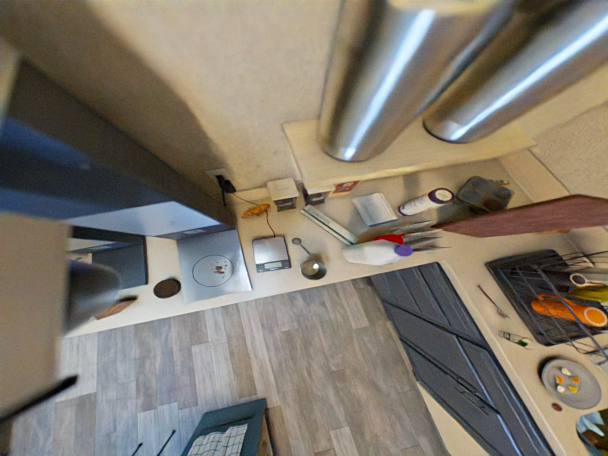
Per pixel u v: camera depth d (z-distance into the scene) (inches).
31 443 44.29
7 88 5.08
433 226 25.05
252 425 39.75
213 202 19.20
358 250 18.13
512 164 27.84
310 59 9.41
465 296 22.83
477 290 22.69
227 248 24.06
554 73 7.66
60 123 6.20
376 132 8.95
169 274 23.48
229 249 24.01
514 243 24.71
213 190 22.36
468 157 12.49
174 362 49.80
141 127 11.50
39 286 5.05
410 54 5.53
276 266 22.85
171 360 49.97
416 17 4.74
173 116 11.16
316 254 24.29
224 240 24.43
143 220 14.54
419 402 46.70
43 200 9.11
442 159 12.24
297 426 45.19
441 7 4.48
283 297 55.35
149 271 23.61
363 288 56.14
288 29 8.00
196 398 47.13
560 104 18.23
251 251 24.46
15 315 4.48
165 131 12.16
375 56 5.86
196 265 23.32
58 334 5.11
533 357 20.28
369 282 56.73
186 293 22.18
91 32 6.92
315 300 55.02
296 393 47.41
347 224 25.73
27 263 4.97
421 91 6.84
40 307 4.94
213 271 23.06
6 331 4.27
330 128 9.82
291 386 47.93
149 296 22.58
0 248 4.59
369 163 12.15
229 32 7.71
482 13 4.64
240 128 13.18
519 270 21.64
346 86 7.28
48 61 7.51
